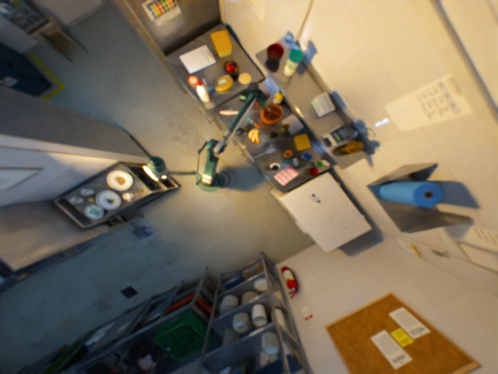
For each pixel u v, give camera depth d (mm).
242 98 1137
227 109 1600
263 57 1040
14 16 1637
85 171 1482
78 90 2294
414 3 514
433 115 698
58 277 2682
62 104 2311
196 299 2078
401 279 1577
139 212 2583
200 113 2406
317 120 1111
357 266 1957
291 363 1318
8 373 2903
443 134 719
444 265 1392
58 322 2800
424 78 638
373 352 1208
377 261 1882
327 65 946
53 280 2686
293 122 1557
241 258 2771
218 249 2730
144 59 2272
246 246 2743
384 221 1699
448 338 1082
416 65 630
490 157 644
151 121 2394
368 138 1083
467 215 897
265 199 2638
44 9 1936
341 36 775
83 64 2250
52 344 2856
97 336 2509
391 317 1341
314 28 854
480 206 807
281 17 970
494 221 804
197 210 2617
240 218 2667
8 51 1986
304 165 1713
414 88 687
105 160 1486
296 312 1821
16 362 2878
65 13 2053
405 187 846
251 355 1475
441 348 1063
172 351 1869
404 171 919
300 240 2769
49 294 2719
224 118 1611
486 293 1195
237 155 2518
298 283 2184
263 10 1037
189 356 1993
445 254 1237
